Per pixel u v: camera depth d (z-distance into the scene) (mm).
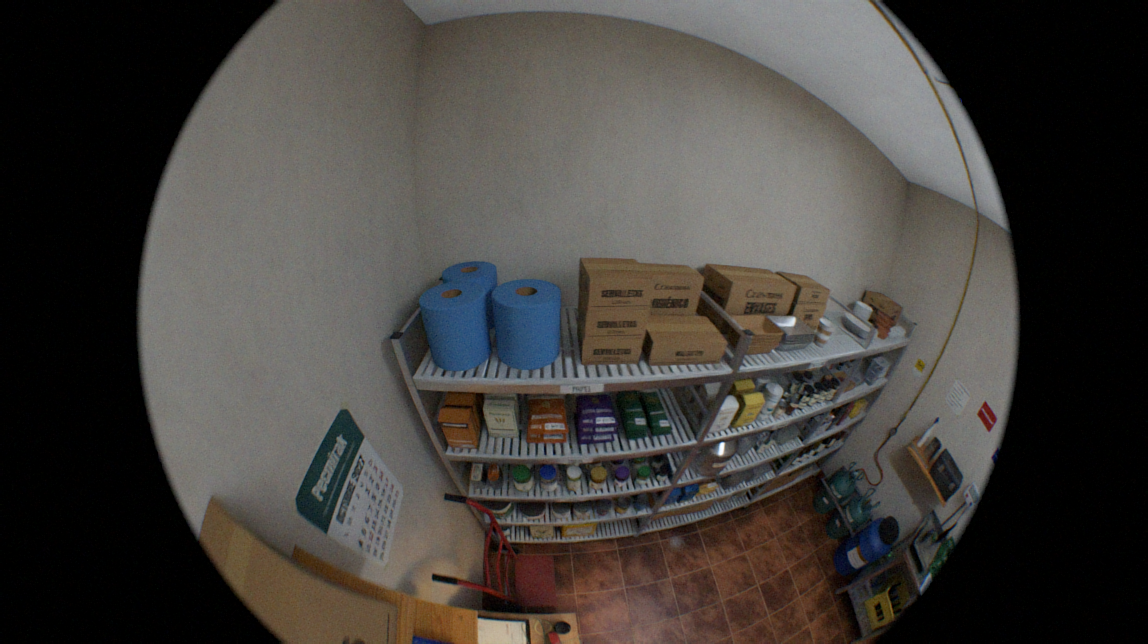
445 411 850
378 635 108
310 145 295
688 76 708
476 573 1138
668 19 534
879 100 364
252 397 214
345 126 382
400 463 708
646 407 1098
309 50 148
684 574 1314
